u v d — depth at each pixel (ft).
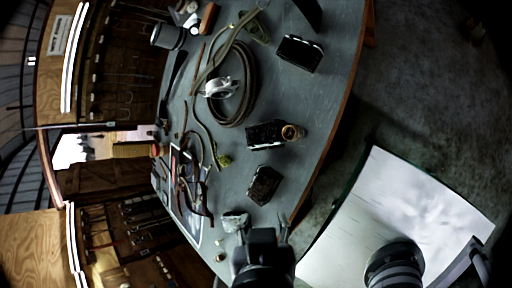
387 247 0.992
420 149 2.329
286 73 1.205
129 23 3.852
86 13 2.363
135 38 4.202
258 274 0.283
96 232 4.399
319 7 0.843
